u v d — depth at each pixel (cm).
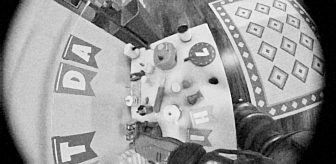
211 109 46.5
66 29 38.8
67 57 23.6
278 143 16.3
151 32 112.2
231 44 109.8
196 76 55.0
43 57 27.7
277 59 74.7
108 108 58.4
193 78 55.7
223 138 39.7
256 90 84.4
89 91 29.6
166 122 57.6
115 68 71.8
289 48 65.9
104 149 46.0
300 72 55.3
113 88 66.2
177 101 57.4
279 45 74.1
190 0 160.8
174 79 61.7
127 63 85.8
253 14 96.5
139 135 13.8
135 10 115.6
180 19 161.6
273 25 79.5
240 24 106.1
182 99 56.1
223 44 115.5
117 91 69.0
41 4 23.2
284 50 69.9
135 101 68.2
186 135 49.6
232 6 115.4
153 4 218.1
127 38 111.4
